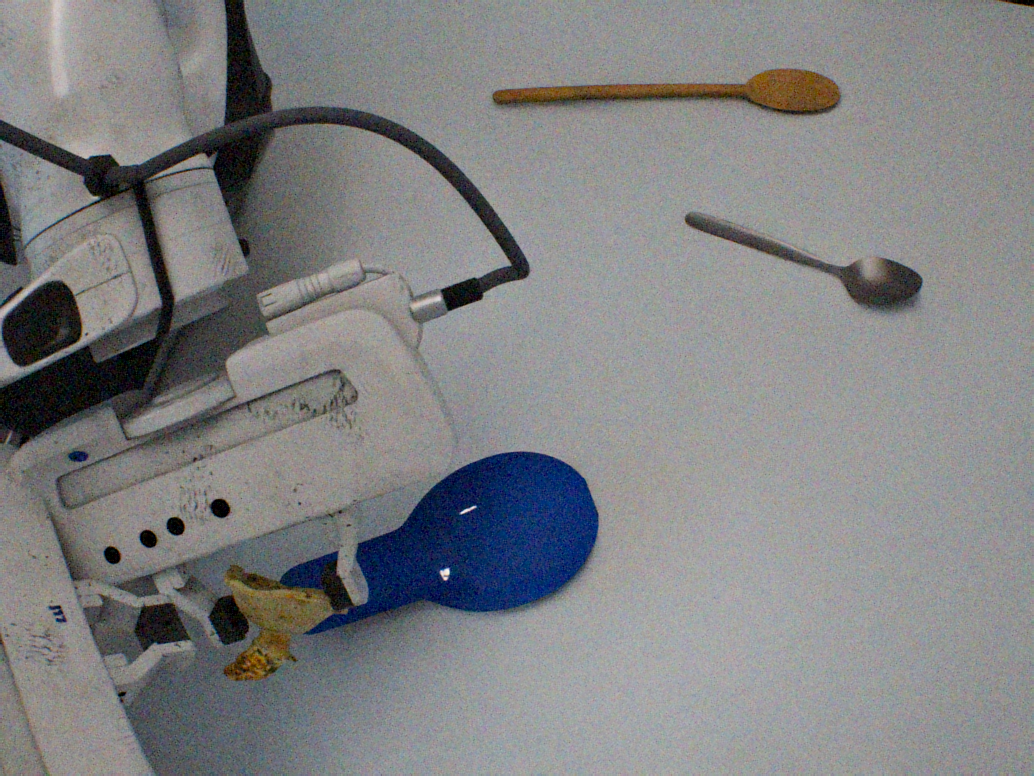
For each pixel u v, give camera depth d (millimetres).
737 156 624
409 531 514
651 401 544
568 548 501
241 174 410
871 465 498
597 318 579
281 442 314
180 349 631
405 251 633
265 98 397
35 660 248
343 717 483
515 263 320
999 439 488
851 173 600
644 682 465
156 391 617
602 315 579
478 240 626
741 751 436
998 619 437
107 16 259
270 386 309
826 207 590
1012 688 416
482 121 683
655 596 487
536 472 517
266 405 313
